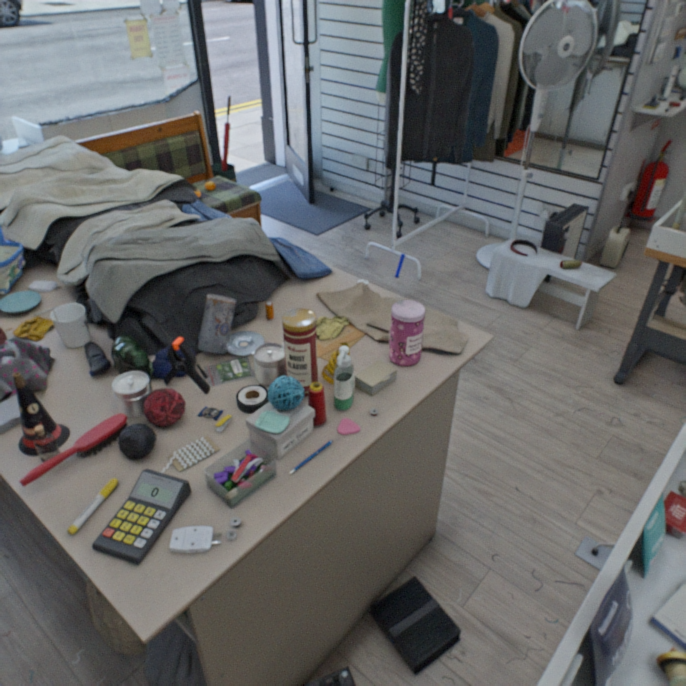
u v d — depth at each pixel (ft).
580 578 6.378
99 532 3.656
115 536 3.550
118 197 6.763
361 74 13.638
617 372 9.092
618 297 11.219
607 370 9.367
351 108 14.273
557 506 7.162
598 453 7.887
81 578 6.365
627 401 8.756
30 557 6.579
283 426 4.051
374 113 13.879
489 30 10.606
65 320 5.293
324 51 14.061
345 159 15.139
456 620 5.984
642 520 3.508
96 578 3.401
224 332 5.020
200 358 5.129
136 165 10.743
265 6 15.082
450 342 5.288
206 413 4.508
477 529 6.882
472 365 9.462
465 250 12.852
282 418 4.118
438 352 5.170
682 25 11.021
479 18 10.496
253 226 5.801
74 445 4.101
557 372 9.320
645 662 3.252
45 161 7.835
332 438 4.327
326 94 14.668
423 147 11.166
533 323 10.476
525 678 5.536
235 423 4.456
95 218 6.158
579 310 10.836
